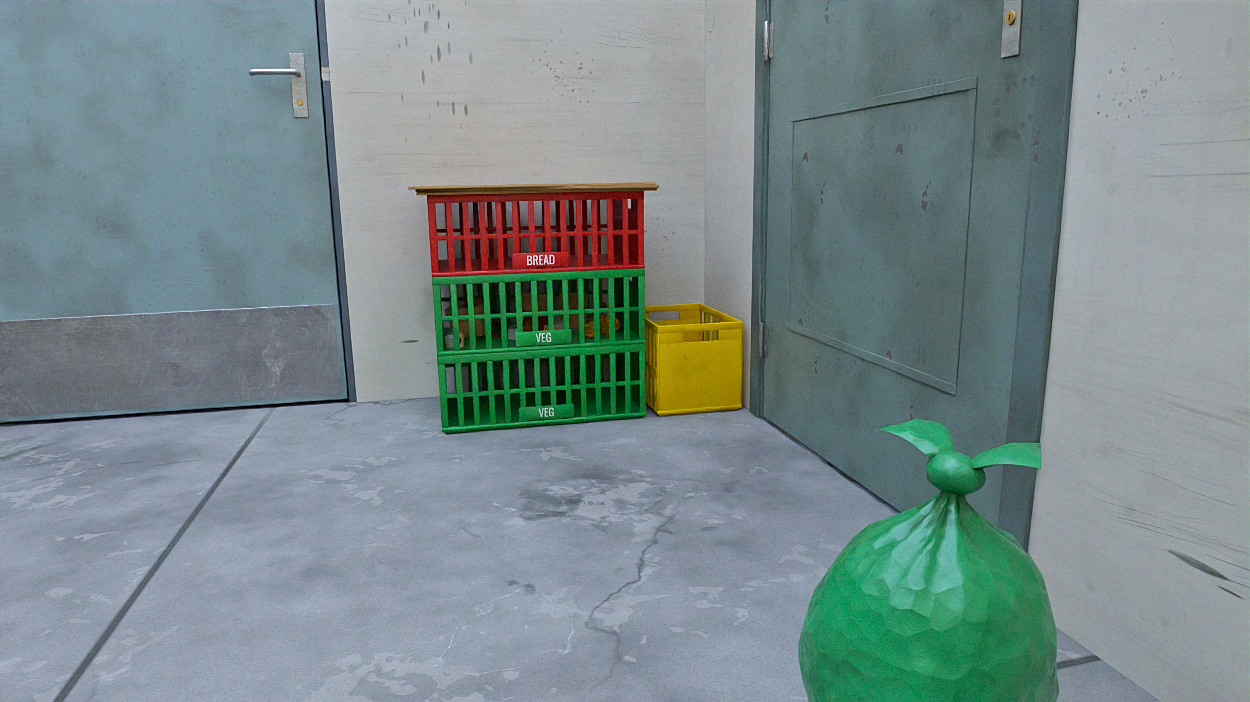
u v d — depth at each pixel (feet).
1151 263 3.260
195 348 7.956
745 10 7.353
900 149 5.045
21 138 7.215
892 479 5.391
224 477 6.239
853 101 5.559
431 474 6.258
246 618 4.145
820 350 6.333
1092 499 3.656
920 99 4.794
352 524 5.330
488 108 8.132
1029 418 3.991
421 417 7.831
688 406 7.757
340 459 6.632
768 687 3.523
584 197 7.108
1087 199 3.576
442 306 8.436
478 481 6.096
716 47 8.169
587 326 7.650
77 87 7.241
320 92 7.746
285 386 8.238
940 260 4.713
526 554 4.865
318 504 5.678
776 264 7.067
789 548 4.885
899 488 5.311
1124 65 3.316
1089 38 3.489
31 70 7.121
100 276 7.618
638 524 5.277
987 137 4.224
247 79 7.570
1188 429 3.133
